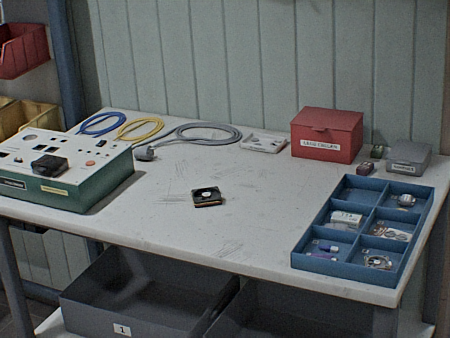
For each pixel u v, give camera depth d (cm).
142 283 213.4
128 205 160.5
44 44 199.4
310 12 173.0
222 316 180.5
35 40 195.4
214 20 186.2
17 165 164.4
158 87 203.6
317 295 188.8
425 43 163.1
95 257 229.4
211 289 206.0
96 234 152.9
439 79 165.2
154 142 189.3
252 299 195.9
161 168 175.6
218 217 153.4
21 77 213.2
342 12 169.3
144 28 197.2
